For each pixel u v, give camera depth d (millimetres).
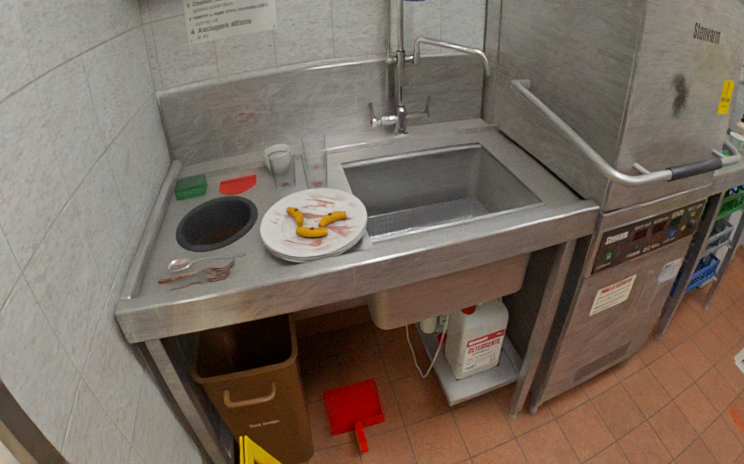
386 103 1329
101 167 699
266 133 1254
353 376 1614
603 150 870
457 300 1033
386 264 775
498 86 1310
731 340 1537
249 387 999
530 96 1047
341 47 1224
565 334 1126
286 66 1201
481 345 1246
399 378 1601
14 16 377
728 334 1572
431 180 1300
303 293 749
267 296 728
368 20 1204
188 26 1037
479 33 1330
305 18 1144
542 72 1054
